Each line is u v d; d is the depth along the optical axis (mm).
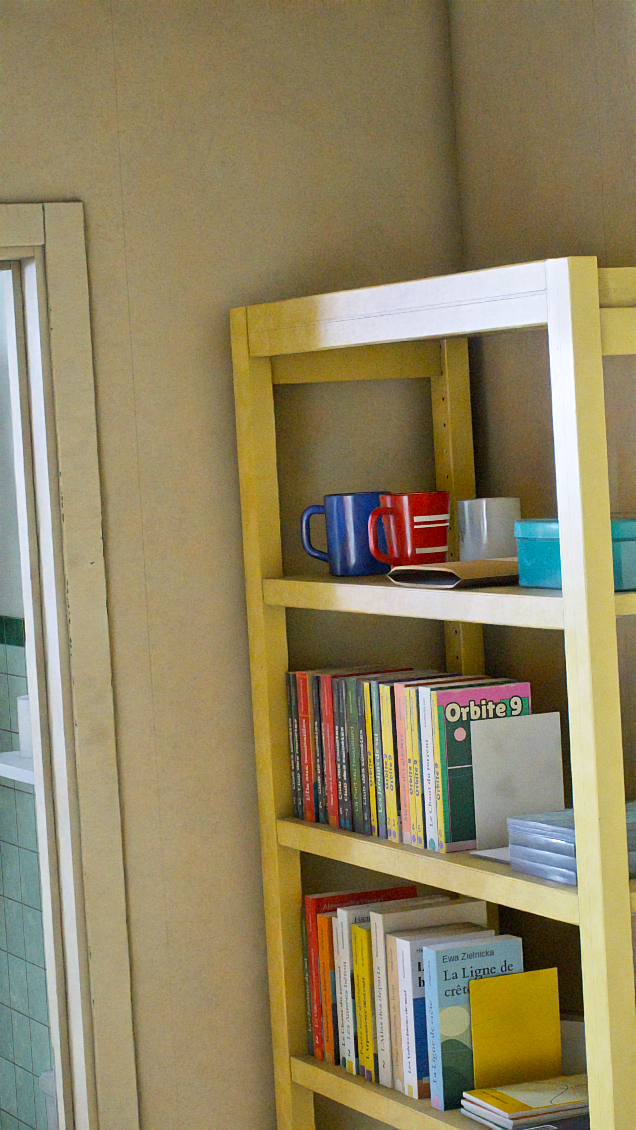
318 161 3510
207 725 3466
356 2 3526
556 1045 3185
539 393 3443
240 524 3478
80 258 3372
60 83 3368
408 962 3187
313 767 3377
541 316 2757
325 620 3528
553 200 3378
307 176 3504
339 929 3339
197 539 3454
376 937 3258
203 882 3468
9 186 3345
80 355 3375
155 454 3429
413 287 2999
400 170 3557
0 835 5457
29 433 3415
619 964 2739
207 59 3445
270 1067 3511
